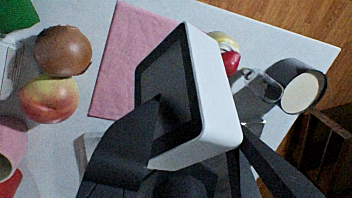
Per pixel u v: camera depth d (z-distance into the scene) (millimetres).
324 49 463
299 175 110
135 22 354
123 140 85
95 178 74
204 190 525
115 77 392
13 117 380
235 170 135
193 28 156
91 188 73
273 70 442
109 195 73
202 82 129
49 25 329
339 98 1656
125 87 406
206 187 564
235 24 393
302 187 101
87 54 308
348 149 1217
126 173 75
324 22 1303
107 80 391
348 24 1347
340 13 1297
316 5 1237
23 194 477
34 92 309
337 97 1646
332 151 1691
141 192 519
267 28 410
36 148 428
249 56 431
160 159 137
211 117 118
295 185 100
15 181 423
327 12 1274
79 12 330
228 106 136
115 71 387
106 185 75
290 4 1200
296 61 433
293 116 543
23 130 371
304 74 409
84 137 422
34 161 442
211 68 145
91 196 71
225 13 379
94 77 384
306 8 1233
